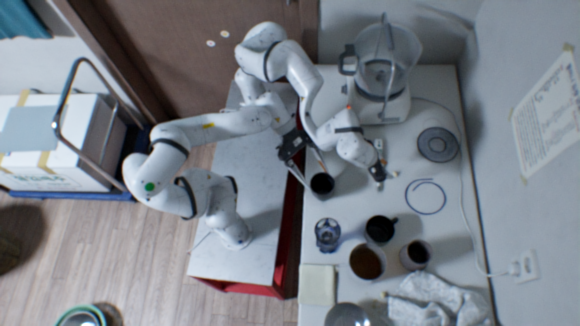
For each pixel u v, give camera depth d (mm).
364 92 1387
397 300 1187
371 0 1370
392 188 1377
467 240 1280
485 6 1329
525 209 1034
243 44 1140
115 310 1961
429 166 1402
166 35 1754
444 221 1313
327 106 1544
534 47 1007
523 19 1068
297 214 2109
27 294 2028
